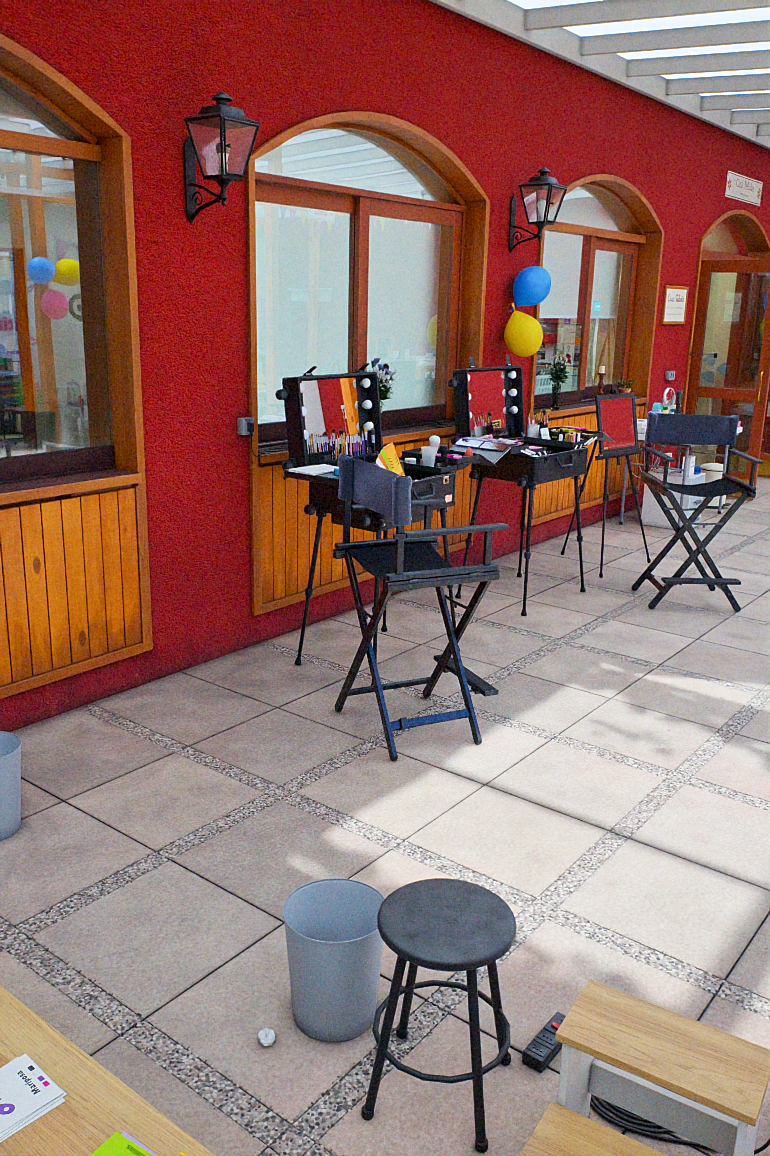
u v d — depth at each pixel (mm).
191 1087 2174
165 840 3154
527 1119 2110
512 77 5835
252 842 3156
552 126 6295
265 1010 2413
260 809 3363
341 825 3274
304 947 2239
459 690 4436
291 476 4213
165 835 3183
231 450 4576
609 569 6551
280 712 4152
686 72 6602
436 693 4395
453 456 4715
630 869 3058
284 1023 2371
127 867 3002
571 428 5960
